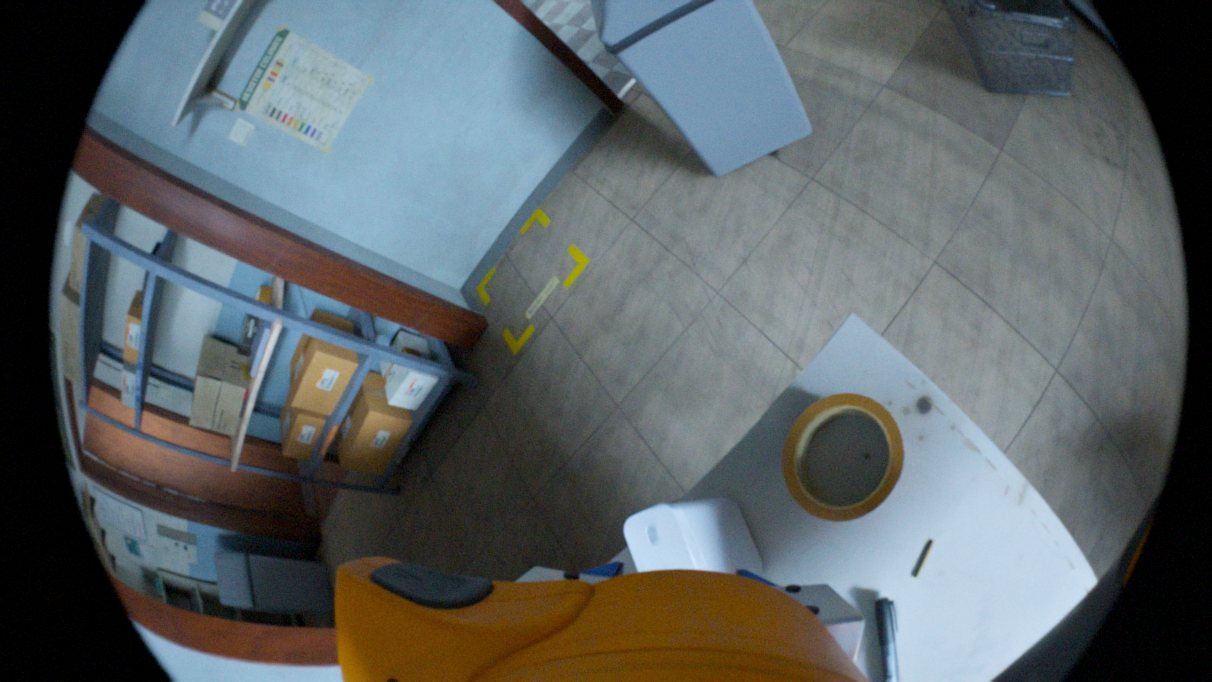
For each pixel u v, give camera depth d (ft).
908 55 3.753
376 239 5.275
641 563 0.969
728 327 4.217
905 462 1.068
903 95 3.719
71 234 1.774
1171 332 1.300
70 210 1.575
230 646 0.954
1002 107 2.992
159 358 3.851
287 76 3.388
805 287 3.888
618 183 5.603
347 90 3.937
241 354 4.309
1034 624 0.612
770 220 4.275
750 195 4.482
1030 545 0.741
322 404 4.878
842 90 4.159
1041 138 2.679
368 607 0.251
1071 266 2.376
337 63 3.670
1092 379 2.063
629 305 4.942
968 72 3.275
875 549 1.034
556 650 0.181
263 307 3.611
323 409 4.932
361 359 4.843
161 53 1.990
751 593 0.255
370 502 6.909
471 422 5.859
